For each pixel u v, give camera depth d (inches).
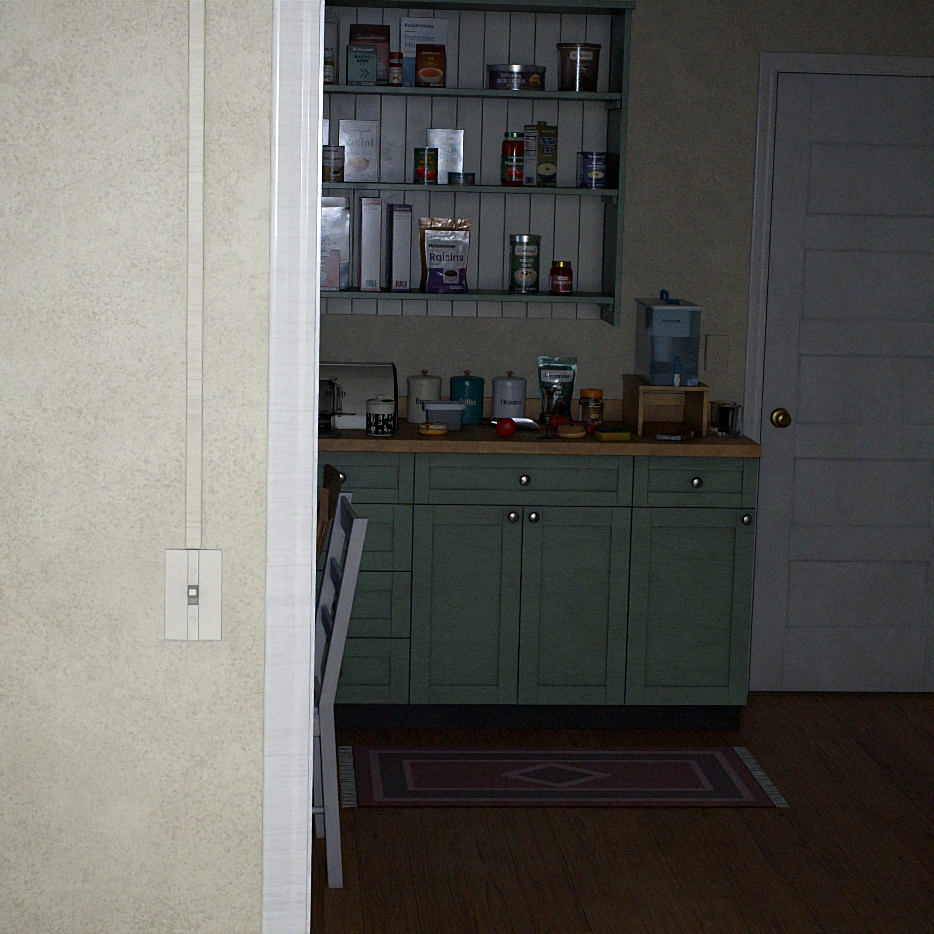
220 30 96.67
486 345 262.32
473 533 245.40
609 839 212.33
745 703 250.96
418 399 256.33
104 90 96.66
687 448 244.23
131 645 100.71
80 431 98.95
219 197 97.82
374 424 243.78
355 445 241.03
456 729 251.79
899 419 268.56
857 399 267.72
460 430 251.06
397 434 245.93
